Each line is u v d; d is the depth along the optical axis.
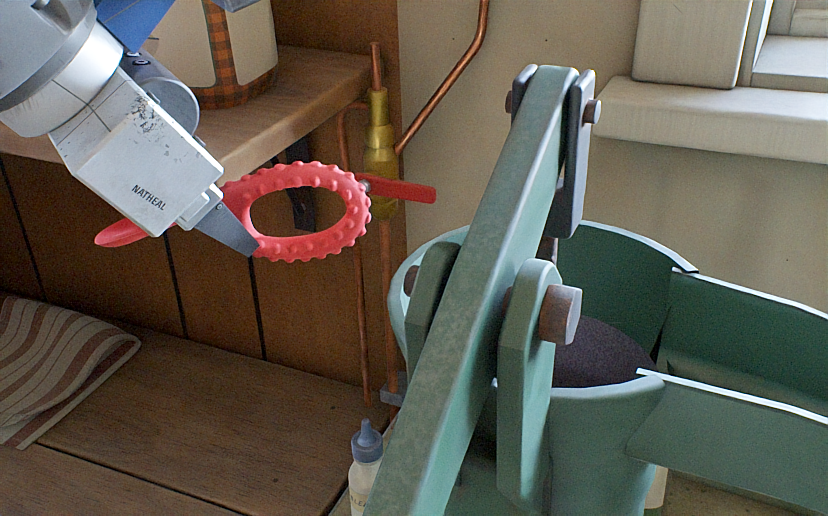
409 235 0.707
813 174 0.544
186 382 0.829
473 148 0.639
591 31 0.559
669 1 0.516
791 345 0.310
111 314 0.941
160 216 0.319
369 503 0.194
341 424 0.767
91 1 0.306
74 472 0.729
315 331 0.814
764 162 0.553
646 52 0.535
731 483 0.274
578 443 0.273
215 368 0.847
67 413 0.794
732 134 0.503
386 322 0.706
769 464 0.265
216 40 0.510
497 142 0.628
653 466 0.324
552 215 0.271
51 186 0.876
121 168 0.303
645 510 0.609
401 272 0.324
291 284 0.797
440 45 0.610
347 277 0.761
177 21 0.504
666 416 0.270
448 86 0.600
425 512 0.197
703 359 0.330
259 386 0.819
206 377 0.834
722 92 0.524
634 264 0.344
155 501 0.696
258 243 0.395
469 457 0.278
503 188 0.232
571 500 0.299
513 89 0.256
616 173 0.599
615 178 0.601
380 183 0.608
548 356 0.242
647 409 0.268
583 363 0.367
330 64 0.613
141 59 0.350
